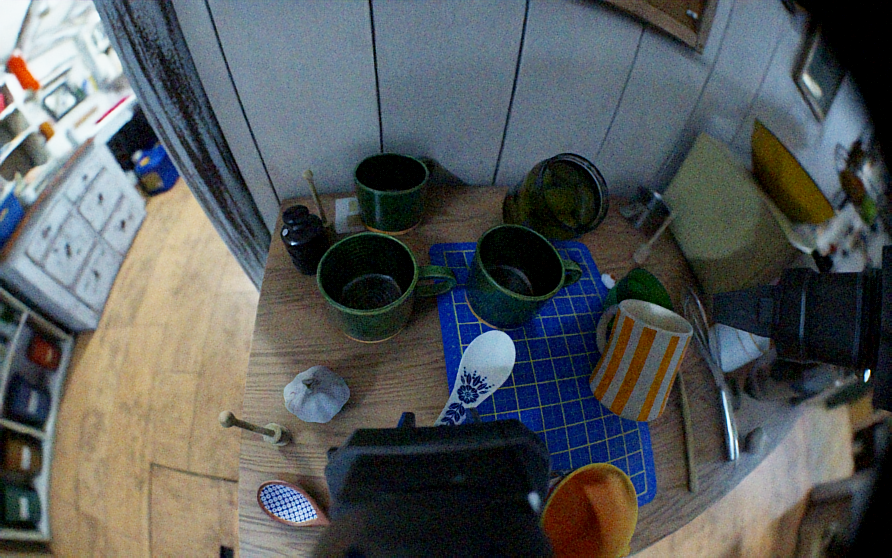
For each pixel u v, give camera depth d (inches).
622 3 5.24
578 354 11.35
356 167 13.75
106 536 31.34
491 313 11.29
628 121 11.55
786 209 5.37
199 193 15.37
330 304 10.25
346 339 12.60
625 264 13.63
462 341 12.11
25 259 32.74
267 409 11.25
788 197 4.79
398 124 13.67
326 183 16.96
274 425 9.96
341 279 13.15
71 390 47.77
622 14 6.09
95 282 56.11
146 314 57.15
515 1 7.30
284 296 13.88
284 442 10.28
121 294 61.18
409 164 14.62
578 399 10.40
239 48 9.01
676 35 5.22
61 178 40.12
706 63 5.85
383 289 13.35
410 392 11.32
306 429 10.81
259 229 19.48
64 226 43.99
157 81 8.54
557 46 8.84
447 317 12.69
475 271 10.91
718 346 9.49
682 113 9.61
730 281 9.53
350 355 12.23
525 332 12.08
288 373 11.99
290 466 10.10
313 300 13.66
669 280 12.90
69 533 29.21
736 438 6.97
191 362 50.62
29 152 35.02
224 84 10.47
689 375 10.03
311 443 10.53
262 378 11.92
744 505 21.81
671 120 10.38
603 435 9.50
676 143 11.75
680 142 11.50
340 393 10.18
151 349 52.49
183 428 44.19
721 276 10.27
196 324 54.78
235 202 16.60
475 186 17.02
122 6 4.48
